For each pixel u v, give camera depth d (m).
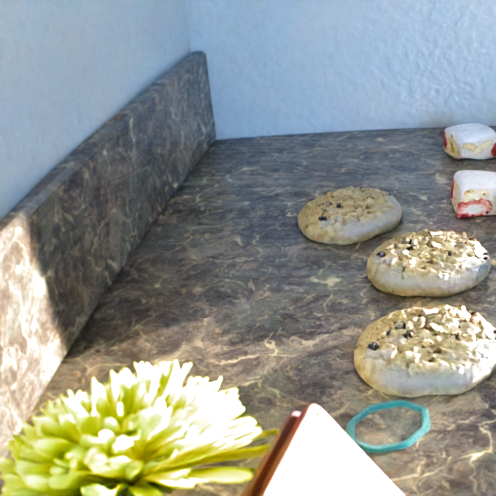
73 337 0.440
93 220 0.473
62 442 0.240
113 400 0.264
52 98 0.439
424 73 0.750
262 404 0.392
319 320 0.461
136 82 0.587
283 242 0.555
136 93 0.589
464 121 0.777
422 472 0.346
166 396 0.260
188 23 0.714
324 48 0.734
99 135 0.492
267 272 0.516
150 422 0.242
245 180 0.668
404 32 0.727
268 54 0.735
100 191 0.484
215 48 0.729
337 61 0.742
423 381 0.390
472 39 0.732
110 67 0.531
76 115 0.477
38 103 0.420
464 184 0.574
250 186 0.654
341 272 0.513
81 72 0.480
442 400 0.392
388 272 0.483
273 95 0.758
